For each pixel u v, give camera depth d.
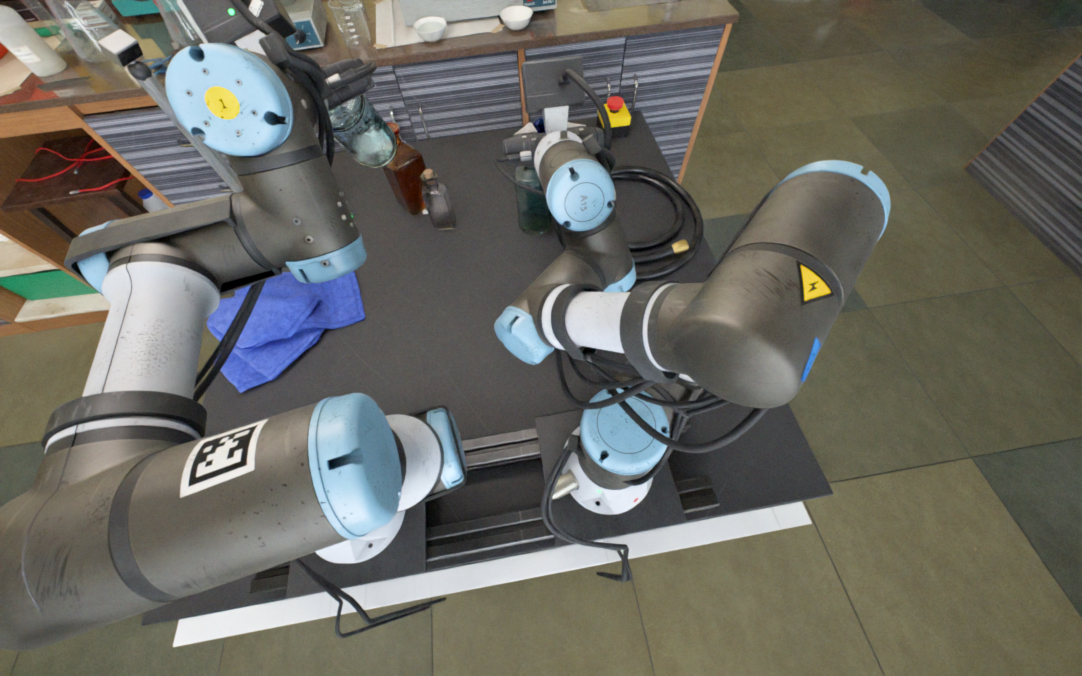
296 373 0.734
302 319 0.743
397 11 1.178
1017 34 2.651
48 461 0.200
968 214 1.879
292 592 0.522
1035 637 1.100
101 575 0.174
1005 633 1.107
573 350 0.360
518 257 0.852
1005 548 1.207
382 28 1.127
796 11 2.925
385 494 0.212
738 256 0.246
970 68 2.476
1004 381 1.467
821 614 1.144
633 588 1.192
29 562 0.171
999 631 1.109
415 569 0.530
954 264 1.738
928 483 1.305
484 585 0.559
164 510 0.179
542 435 0.613
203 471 0.186
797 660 1.095
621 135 1.038
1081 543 1.205
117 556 0.175
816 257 0.227
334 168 1.025
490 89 1.177
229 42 0.342
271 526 0.183
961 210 1.893
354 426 0.200
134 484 0.186
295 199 0.295
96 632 1.189
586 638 1.137
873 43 2.665
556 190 0.363
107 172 1.299
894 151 2.120
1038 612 1.127
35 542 0.174
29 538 0.175
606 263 0.423
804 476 0.612
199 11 0.334
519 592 1.199
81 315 1.708
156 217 0.291
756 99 2.400
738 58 2.637
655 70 1.205
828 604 1.155
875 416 1.421
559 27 1.092
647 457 0.392
